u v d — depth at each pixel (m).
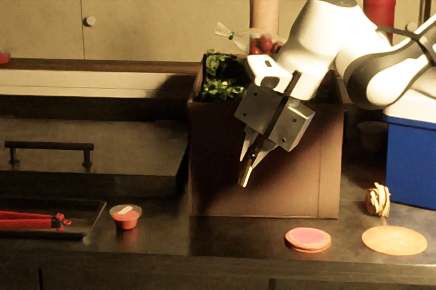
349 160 1.917
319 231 1.539
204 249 1.494
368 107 1.317
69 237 1.524
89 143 1.731
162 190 1.702
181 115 2.076
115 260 1.487
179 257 1.474
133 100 2.073
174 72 2.040
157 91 2.043
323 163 1.573
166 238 1.535
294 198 1.603
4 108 2.108
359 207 1.668
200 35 2.955
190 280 1.513
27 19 2.986
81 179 1.708
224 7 2.913
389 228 1.570
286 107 1.397
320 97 1.685
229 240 1.528
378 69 1.274
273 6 1.990
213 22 2.935
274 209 1.613
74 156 1.793
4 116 2.044
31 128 1.969
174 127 1.978
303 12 1.327
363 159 1.923
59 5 2.959
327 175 1.581
